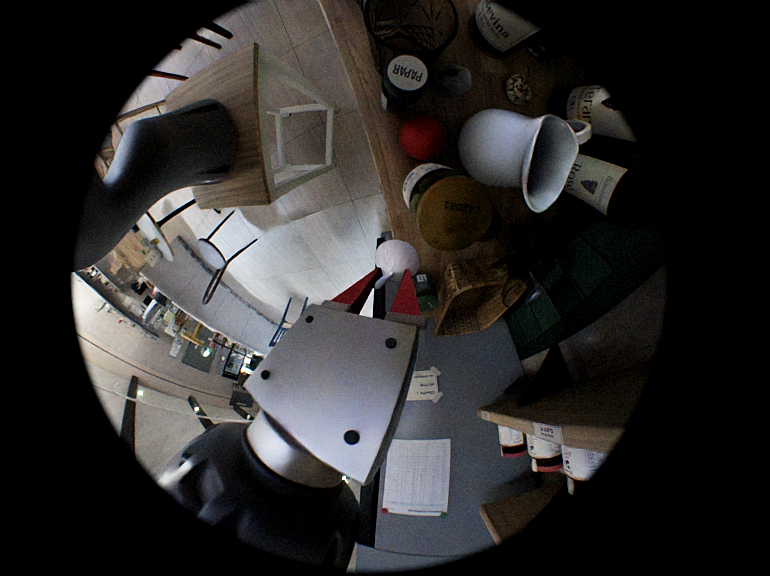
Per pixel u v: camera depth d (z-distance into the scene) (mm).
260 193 300
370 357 67
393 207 249
